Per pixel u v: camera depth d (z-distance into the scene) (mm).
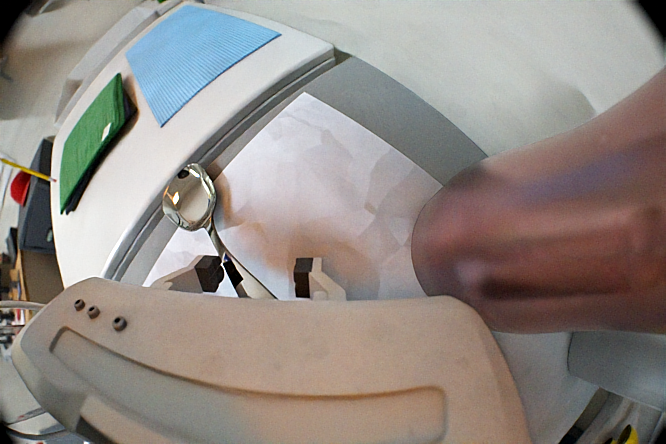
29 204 331
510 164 68
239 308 71
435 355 54
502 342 145
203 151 201
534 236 51
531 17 67
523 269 57
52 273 569
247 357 53
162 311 64
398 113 179
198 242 172
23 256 381
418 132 176
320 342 60
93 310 51
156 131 196
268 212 171
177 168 189
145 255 174
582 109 88
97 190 194
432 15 134
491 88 159
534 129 150
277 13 272
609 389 61
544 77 101
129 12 354
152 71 216
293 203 171
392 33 189
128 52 249
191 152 189
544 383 132
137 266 173
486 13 95
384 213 166
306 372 51
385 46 215
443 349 56
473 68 156
